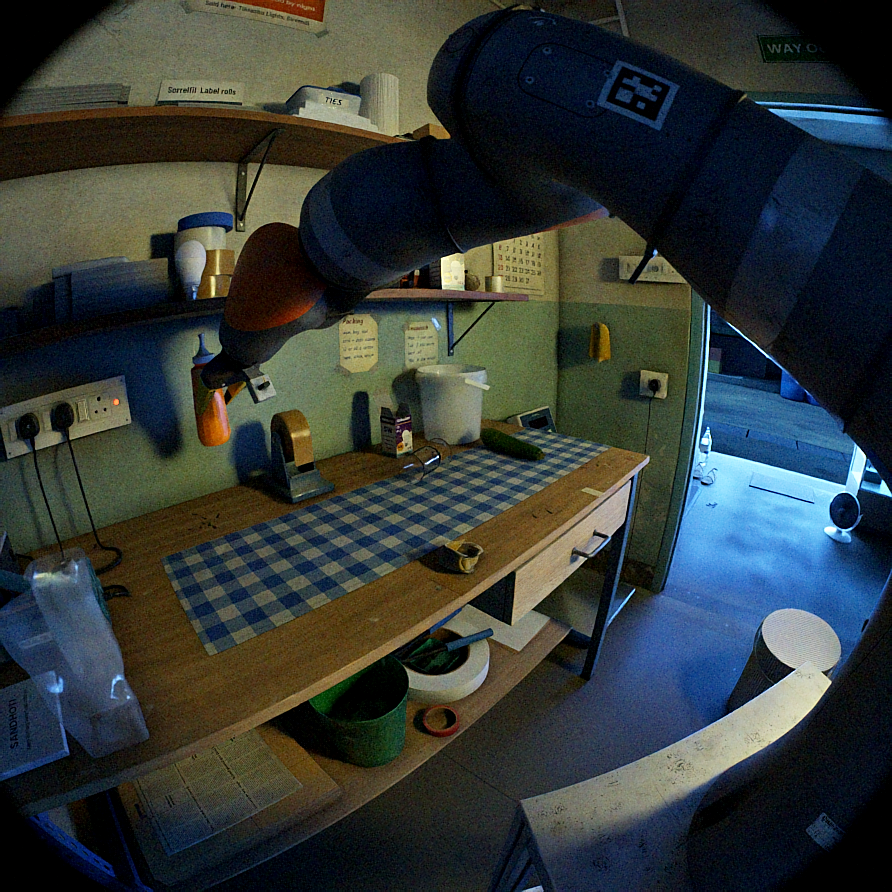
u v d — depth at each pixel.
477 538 0.682
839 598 1.340
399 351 1.172
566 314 1.709
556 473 0.937
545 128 0.167
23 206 0.403
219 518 0.742
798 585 1.524
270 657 0.420
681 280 1.287
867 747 0.114
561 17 0.134
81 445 0.626
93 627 0.389
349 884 0.599
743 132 0.117
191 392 0.788
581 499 0.808
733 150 0.123
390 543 0.670
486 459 1.034
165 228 0.648
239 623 0.469
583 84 0.141
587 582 1.686
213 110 0.467
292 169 0.804
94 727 0.264
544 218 0.309
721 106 0.118
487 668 1.129
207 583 0.543
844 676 0.171
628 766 0.328
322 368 1.011
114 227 0.567
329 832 0.746
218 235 0.642
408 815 0.819
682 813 0.253
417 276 1.016
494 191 0.301
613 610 1.495
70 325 0.425
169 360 0.736
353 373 1.080
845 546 1.727
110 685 0.326
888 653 0.139
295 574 0.581
